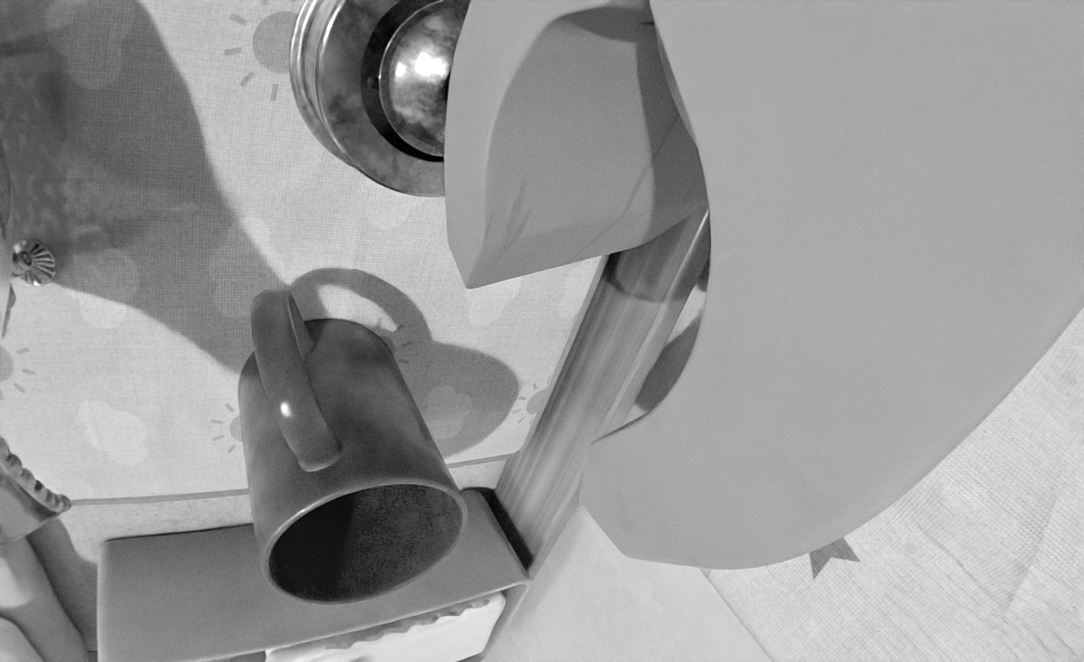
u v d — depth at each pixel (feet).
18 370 0.498
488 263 0.340
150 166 0.484
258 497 0.524
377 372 0.674
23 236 0.429
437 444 1.015
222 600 0.845
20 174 0.394
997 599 0.350
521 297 0.899
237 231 0.586
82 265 0.491
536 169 0.277
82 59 0.379
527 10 0.183
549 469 1.191
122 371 0.594
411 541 0.699
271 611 0.870
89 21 0.362
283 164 0.573
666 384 1.040
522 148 0.258
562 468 1.149
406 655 1.098
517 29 0.192
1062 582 0.280
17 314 0.466
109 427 0.625
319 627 0.881
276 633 0.835
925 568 0.424
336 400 0.590
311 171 0.598
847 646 0.455
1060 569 0.285
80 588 0.859
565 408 1.140
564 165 0.287
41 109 0.378
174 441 0.698
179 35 0.426
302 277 0.672
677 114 0.300
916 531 0.434
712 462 0.177
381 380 0.664
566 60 0.209
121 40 0.393
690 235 0.849
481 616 1.152
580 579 1.267
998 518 0.338
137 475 0.694
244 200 0.570
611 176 0.319
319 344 0.669
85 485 0.645
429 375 0.895
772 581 0.543
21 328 0.477
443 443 1.022
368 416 0.585
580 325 1.095
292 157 0.575
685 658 0.967
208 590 0.849
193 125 0.489
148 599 0.774
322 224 0.646
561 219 0.324
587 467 0.281
